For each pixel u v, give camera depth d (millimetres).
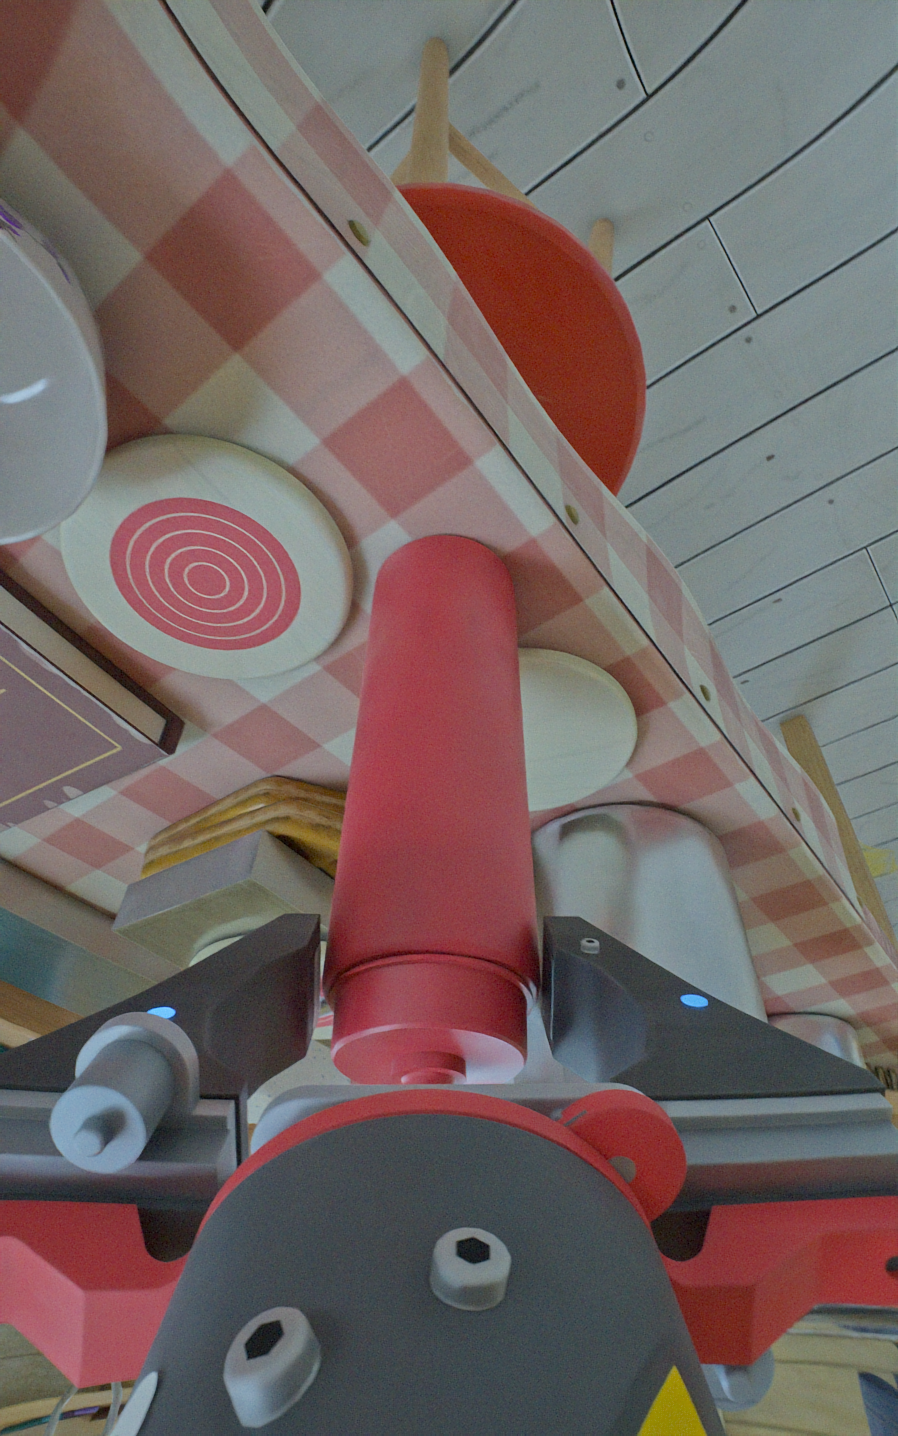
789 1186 103
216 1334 59
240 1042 150
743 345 947
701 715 343
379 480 260
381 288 219
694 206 834
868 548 1161
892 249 858
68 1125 94
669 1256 101
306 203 201
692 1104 113
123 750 328
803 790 473
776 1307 90
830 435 1030
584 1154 85
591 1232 71
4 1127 104
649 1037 134
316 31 730
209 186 196
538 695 319
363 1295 58
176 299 218
